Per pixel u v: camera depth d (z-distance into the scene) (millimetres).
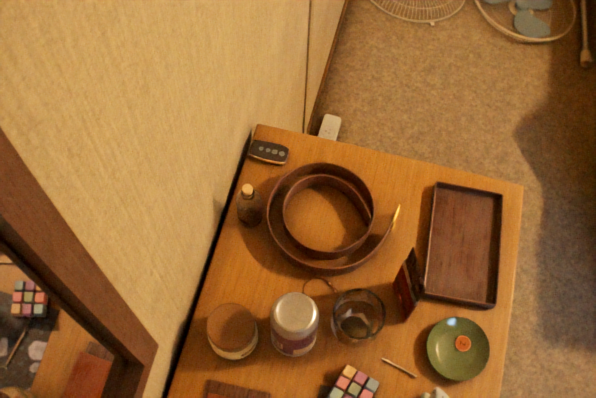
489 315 935
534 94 2182
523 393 1699
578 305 1820
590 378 1716
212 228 978
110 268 574
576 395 1693
